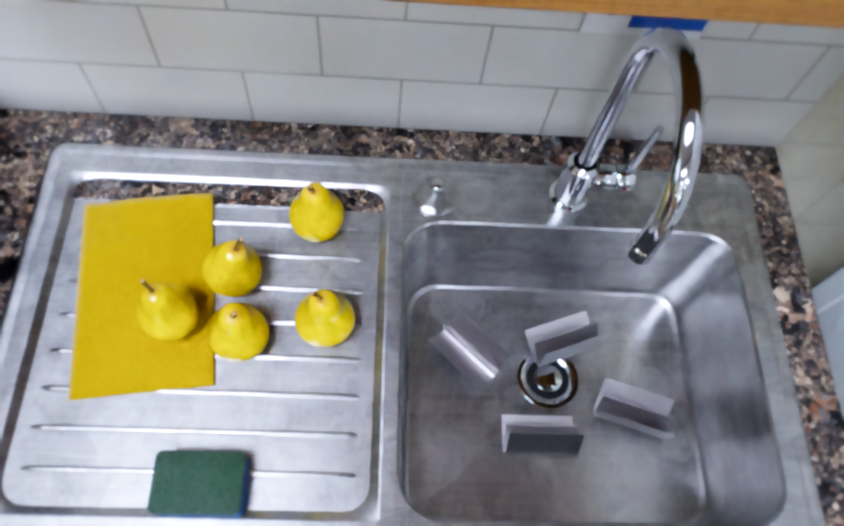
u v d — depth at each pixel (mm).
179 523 730
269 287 853
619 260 985
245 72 867
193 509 710
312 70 862
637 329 1045
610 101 744
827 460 804
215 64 854
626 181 876
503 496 929
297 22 790
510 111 929
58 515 726
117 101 921
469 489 930
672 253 967
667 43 596
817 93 888
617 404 959
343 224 900
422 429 960
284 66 856
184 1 764
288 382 807
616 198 937
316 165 929
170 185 904
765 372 843
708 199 945
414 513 749
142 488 748
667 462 962
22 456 754
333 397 801
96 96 913
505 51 827
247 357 782
